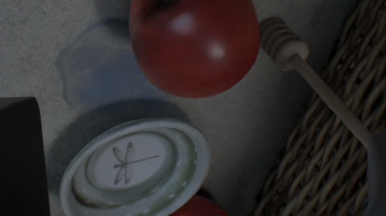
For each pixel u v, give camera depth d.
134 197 0.394
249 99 0.390
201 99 0.377
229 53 0.261
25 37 0.312
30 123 0.103
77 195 0.372
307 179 0.395
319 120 0.386
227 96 0.382
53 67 0.328
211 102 0.381
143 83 0.354
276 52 0.342
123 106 0.360
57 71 0.331
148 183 0.392
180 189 0.392
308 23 0.367
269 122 0.409
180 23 0.260
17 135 0.096
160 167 0.388
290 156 0.413
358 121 0.296
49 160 0.368
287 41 0.340
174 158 0.385
